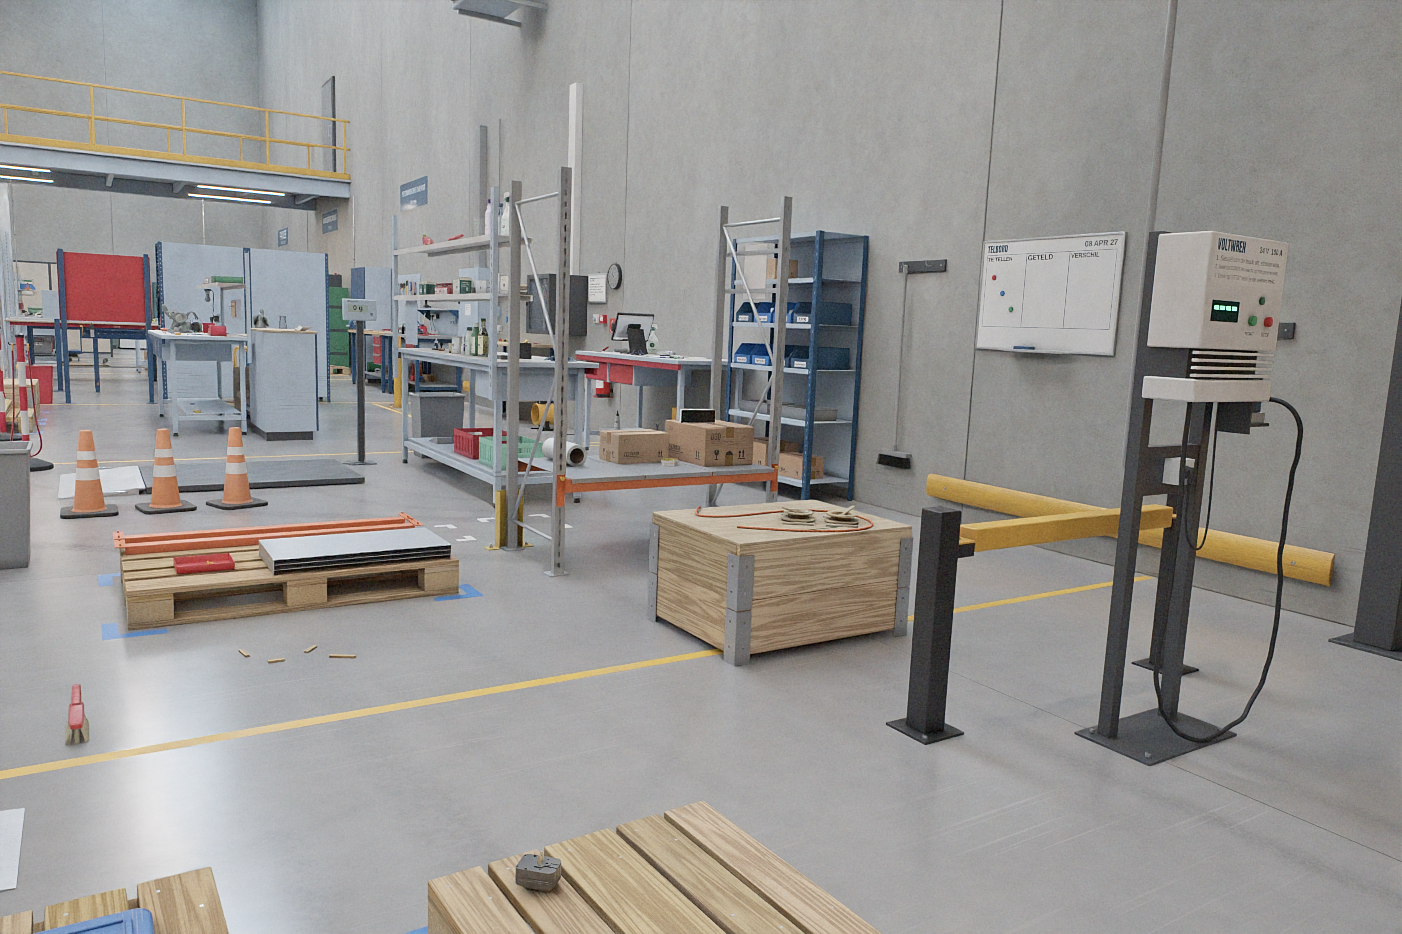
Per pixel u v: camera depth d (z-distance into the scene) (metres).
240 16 26.662
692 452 4.968
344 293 18.806
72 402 11.216
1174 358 2.594
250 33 26.848
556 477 4.344
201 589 3.538
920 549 2.771
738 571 3.266
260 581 3.643
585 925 1.619
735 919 1.652
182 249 11.440
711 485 5.491
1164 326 2.593
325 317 12.397
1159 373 2.632
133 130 25.721
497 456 5.891
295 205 21.114
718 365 5.401
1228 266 2.532
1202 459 2.866
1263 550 4.336
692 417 5.065
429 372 14.689
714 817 1.995
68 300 11.046
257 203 20.712
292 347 8.604
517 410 4.804
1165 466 2.771
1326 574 4.118
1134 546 2.745
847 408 6.715
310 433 8.798
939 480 5.970
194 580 3.581
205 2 26.177
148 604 3.452
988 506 5.659
